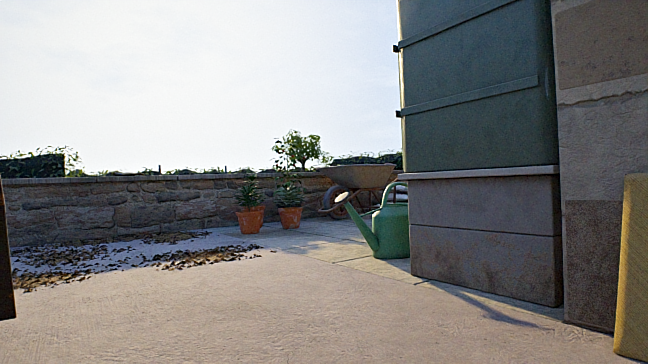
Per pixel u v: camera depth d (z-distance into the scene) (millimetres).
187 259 1918
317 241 2413
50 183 2735
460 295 1184
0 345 904
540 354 766
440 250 1340
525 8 1040
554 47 920
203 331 973
